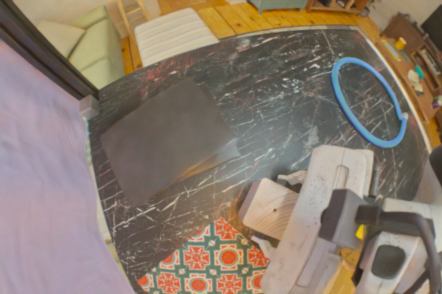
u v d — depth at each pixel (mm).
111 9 999
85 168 281
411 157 305
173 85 337
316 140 312
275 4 1277
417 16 842
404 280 58
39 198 145
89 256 204
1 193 84
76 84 252
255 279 252
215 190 290
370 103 337
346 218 83
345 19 1511
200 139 291
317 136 313
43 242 132
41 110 182
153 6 1176
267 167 299
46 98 203
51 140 205
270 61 354
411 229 66
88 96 296
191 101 308
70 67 228
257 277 253
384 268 60
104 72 733
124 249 263
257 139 311
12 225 91
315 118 322
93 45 775
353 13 1590
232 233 272
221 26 1355
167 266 256
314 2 1311
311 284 122
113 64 889
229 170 298
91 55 760
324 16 1482
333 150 183
